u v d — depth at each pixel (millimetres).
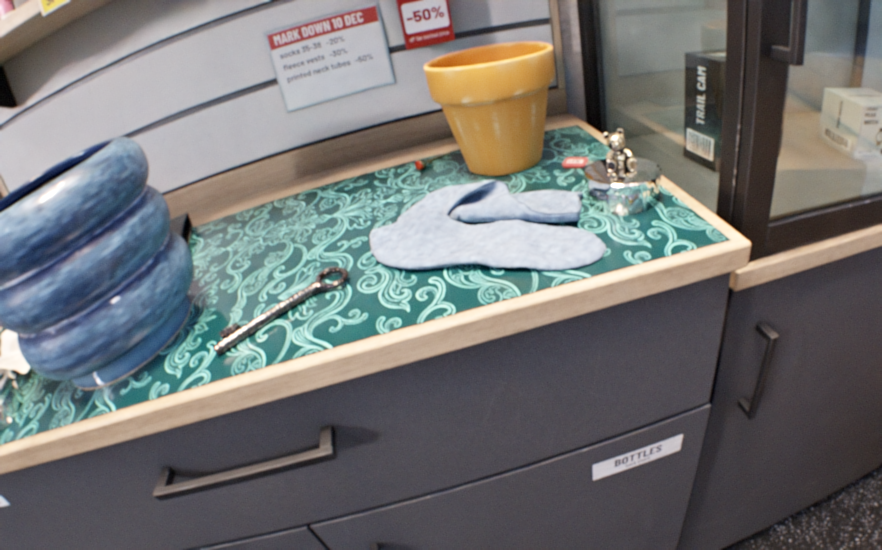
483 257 383
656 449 530
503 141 501
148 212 325
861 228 485
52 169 327
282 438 370
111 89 491
